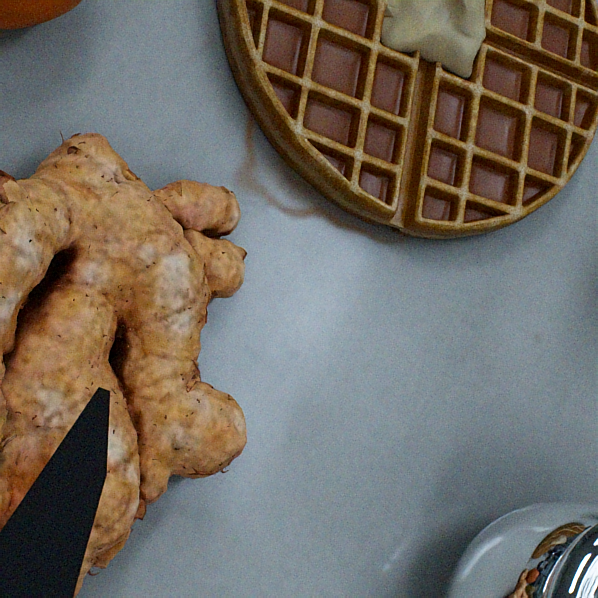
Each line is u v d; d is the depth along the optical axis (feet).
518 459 1.613
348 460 1.497
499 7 1.696
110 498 1.228
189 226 1.387
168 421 1.301
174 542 1.376
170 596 1.362
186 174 1.470
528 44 1.685
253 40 1.484
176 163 1.467
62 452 0.441
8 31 1.402
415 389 1.561
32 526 0.404
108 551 1.272
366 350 1.539
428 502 1.538
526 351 1.653
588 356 1.701
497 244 1.666
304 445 1.473
